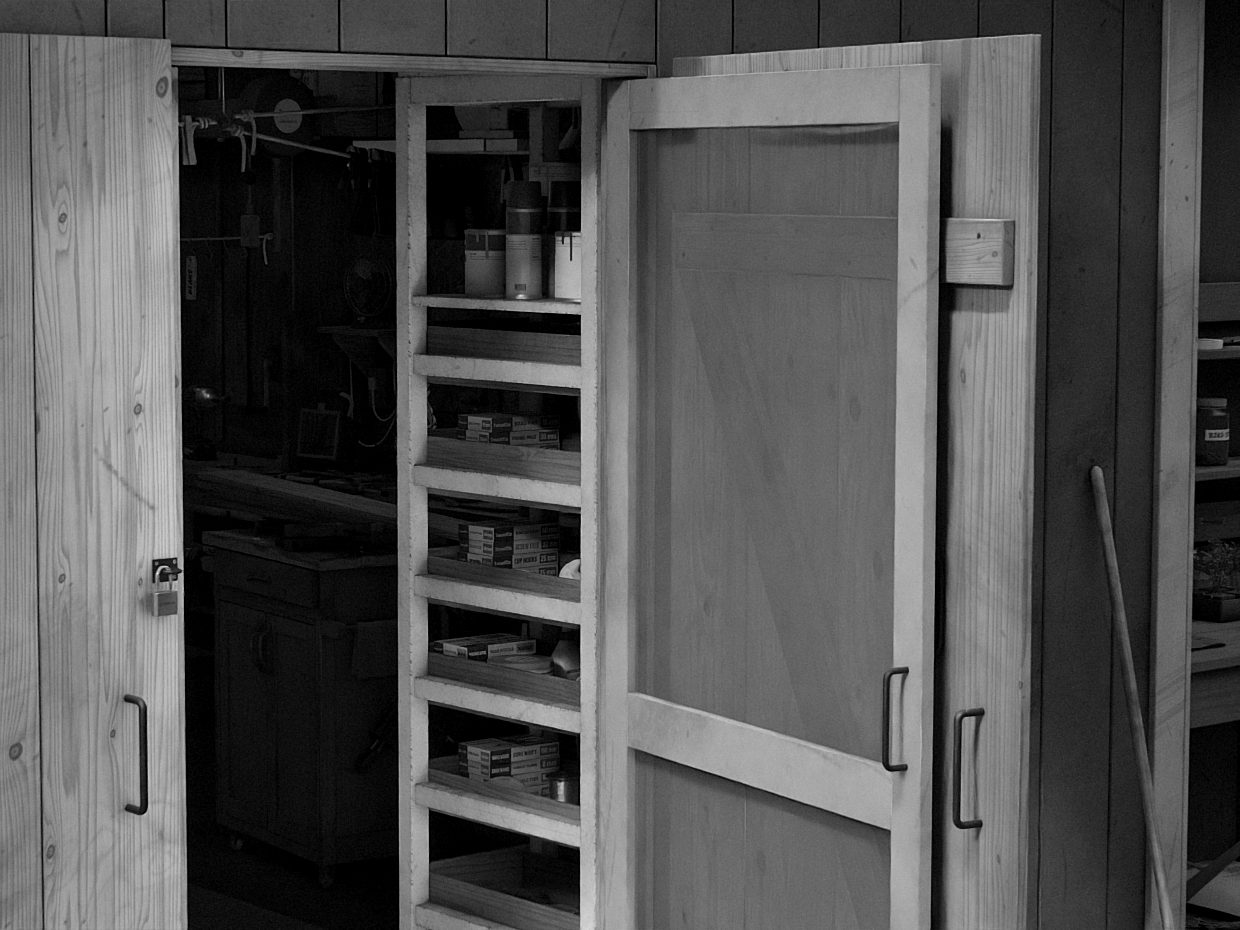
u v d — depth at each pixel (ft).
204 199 34.318
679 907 16.257
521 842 27.196
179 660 14.295
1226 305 22.701
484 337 17.850
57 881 13.871
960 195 13.728
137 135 13.854
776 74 14.628
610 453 16.187
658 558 15.904
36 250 13.555
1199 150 18.913
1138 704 18.388
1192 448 19.088
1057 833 18.596
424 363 18.118
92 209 13.728
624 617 16.138
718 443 15.685
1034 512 18.233
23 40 13.433
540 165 18.139
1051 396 18.255
